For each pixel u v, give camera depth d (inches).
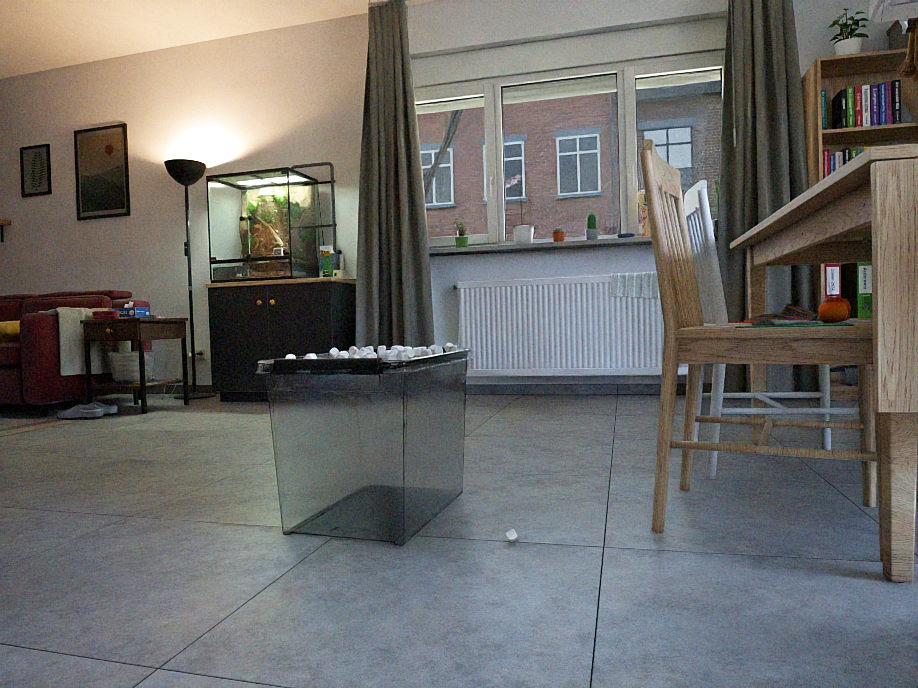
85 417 135.89
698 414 86.31
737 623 38.32
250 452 95.81
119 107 186.71
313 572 48.47
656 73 150.59
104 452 98.69
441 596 43.61
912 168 37.96
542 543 53.42
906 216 38.16
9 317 172.84
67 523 62.26
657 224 53.83
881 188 38.44
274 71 173.12
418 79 165.56
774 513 59.15
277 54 172.68
